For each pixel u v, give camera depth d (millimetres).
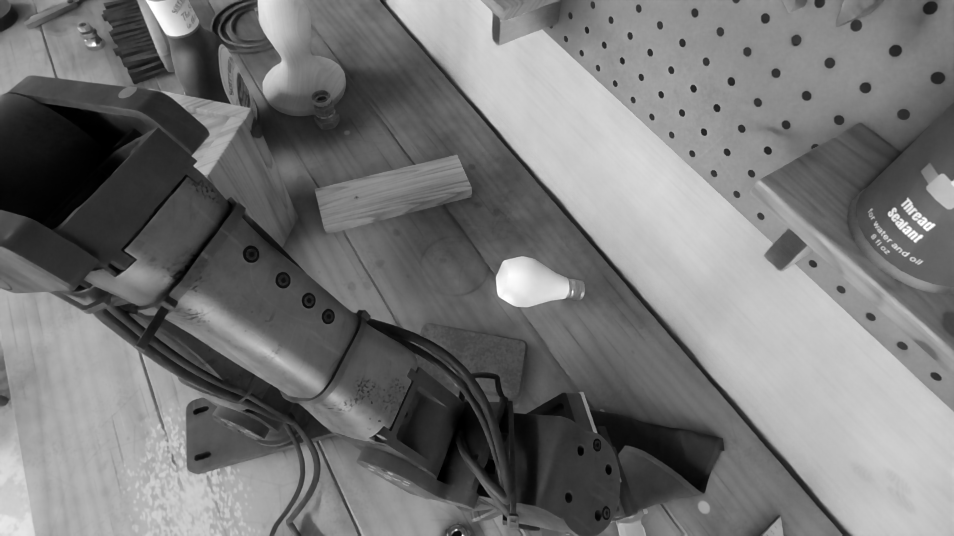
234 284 247
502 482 307
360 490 532
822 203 287
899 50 286
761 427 573
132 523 513
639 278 651
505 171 755
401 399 317
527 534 514
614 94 504
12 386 581
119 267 211
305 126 795
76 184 248
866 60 303
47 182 237
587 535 314
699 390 592
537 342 619
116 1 891
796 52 336
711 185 448
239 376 400
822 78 329
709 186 484
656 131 477
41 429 557
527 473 320
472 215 714
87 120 266
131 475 535
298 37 731
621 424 553
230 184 537
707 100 413
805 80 339
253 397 398
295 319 270
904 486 442
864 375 428
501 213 716
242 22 925
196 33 629
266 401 439
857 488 489
